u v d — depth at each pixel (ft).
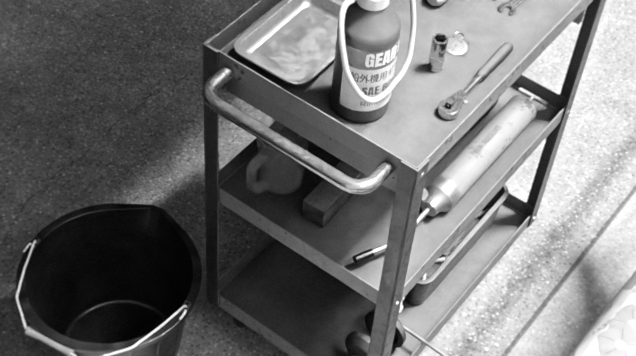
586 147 9.290
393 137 5.795
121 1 10.034
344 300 7.724
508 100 7.516
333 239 6.703
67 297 7.732
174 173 8.841
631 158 9.245
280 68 6.042
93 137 9.019
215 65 6.010
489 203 8.204
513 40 6.307
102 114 9.180
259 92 5.933
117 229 7.581
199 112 9.262
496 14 6.433
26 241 8.346
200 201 8.683
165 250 7.563
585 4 6.489
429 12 6.409
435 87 6.039
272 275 7.816
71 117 9.138
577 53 7.133
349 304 7.707
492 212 7.865
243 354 7.862
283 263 7.886
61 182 8.713
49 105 9.204
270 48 6.133
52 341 6.812
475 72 6.129
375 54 5.480
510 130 7.128
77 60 9.543
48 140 8.970
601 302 8.331
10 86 9.307
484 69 6.066
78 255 7.612
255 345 7.913
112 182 8.745
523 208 8.269
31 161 8.824
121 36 9.758
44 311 7.442
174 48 9.708
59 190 8.663
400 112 5.908
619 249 8.650
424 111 5.923
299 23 6.271
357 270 6.573
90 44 9.672
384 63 5.550
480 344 8.036
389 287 6.243
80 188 8.688
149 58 9.613
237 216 8.615
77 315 7.891
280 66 6.052
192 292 7.100
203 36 9.823
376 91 5.676
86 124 9.101
